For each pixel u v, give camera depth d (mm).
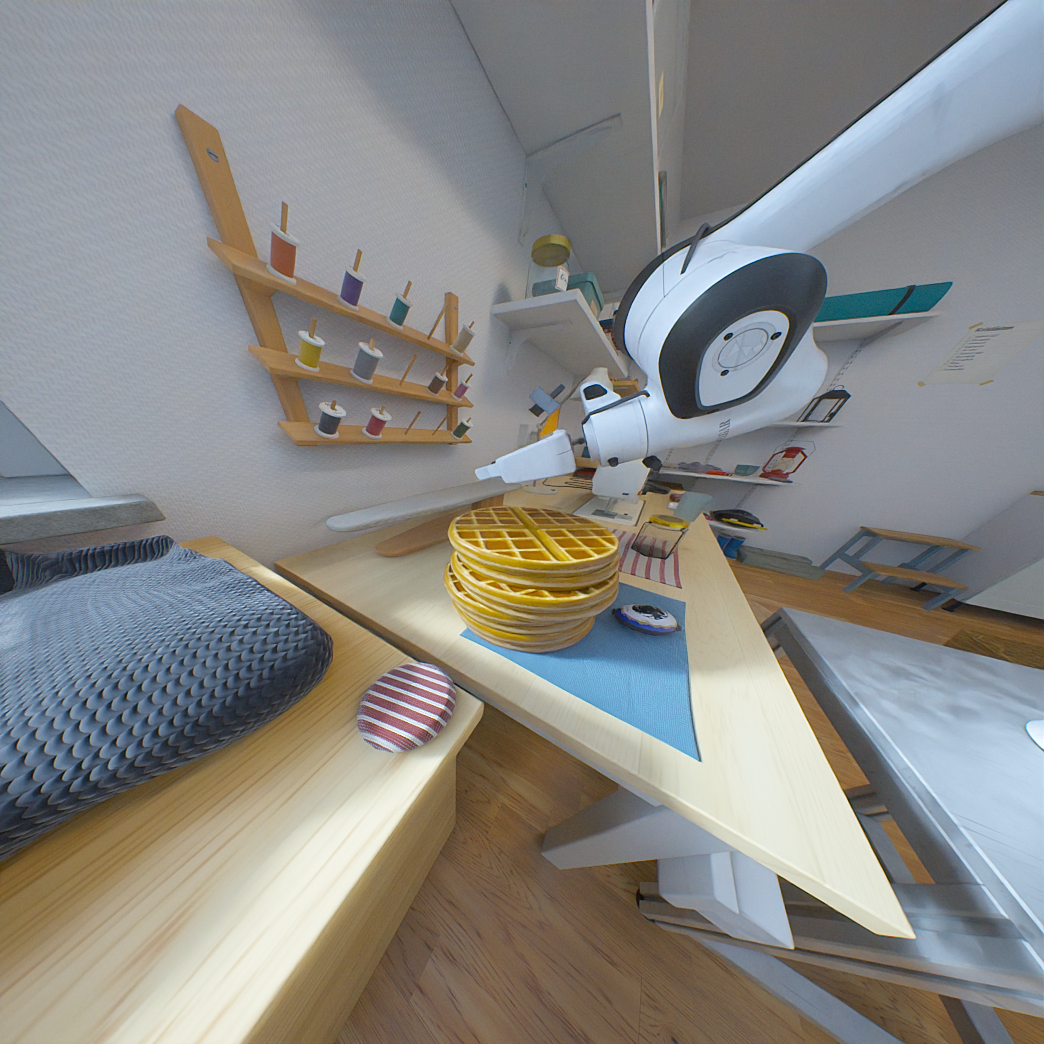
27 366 206
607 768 187
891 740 240
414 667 151
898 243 1186
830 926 226
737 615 340
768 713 217
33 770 81
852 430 1507
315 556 424
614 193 562
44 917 77
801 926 244
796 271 143
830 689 309
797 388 208
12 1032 63
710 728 203
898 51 802
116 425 249
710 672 252
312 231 305
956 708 274
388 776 113
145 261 229
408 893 345
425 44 321
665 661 261
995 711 274
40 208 188
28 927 76
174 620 129
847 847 146
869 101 919
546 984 397
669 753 185
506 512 316
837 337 1344
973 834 183
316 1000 173
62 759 84
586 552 219
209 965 72
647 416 245
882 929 127
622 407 255
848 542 1687
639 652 270
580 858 395
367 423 451
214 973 71
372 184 332
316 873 88
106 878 84
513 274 593
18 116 173
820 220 182
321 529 459
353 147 305
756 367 180
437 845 402
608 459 285
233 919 79
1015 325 1142
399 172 350
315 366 322
